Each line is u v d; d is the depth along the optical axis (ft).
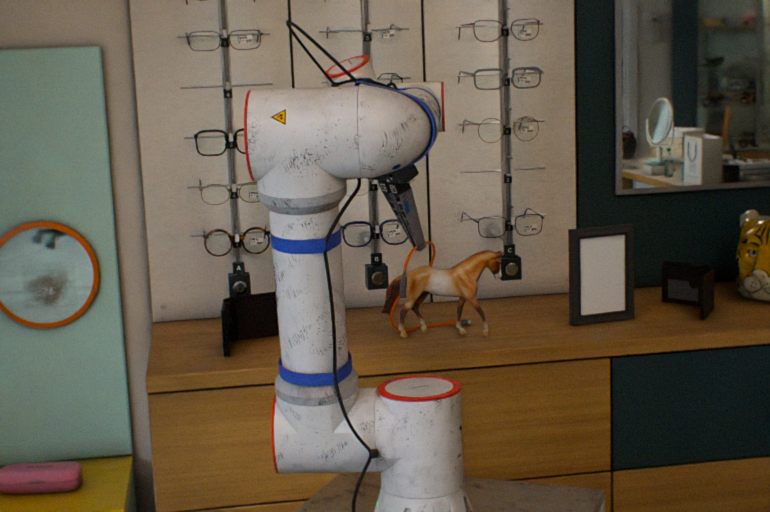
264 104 4.871
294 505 6.746
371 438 5.300
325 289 5.125
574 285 7.206
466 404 6.807
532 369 6.835
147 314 7.822
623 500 7.062
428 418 5.275
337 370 5.252
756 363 7.050
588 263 7.237
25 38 7.418
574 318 7.241
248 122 4.844
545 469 6.951
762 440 7.140
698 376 7.005
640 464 7.041
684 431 7.050
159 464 6.584
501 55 7.398
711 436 7.083
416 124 4.911
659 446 7.041
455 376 6.769
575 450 6.961
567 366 6.866
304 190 4.910
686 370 6.987
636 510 7.086
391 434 5.296
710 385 7.027
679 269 7.691
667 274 7.752
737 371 7.040
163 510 6.631
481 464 6.883
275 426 5.329
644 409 6.986
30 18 7.403
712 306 7.491
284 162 4.874
